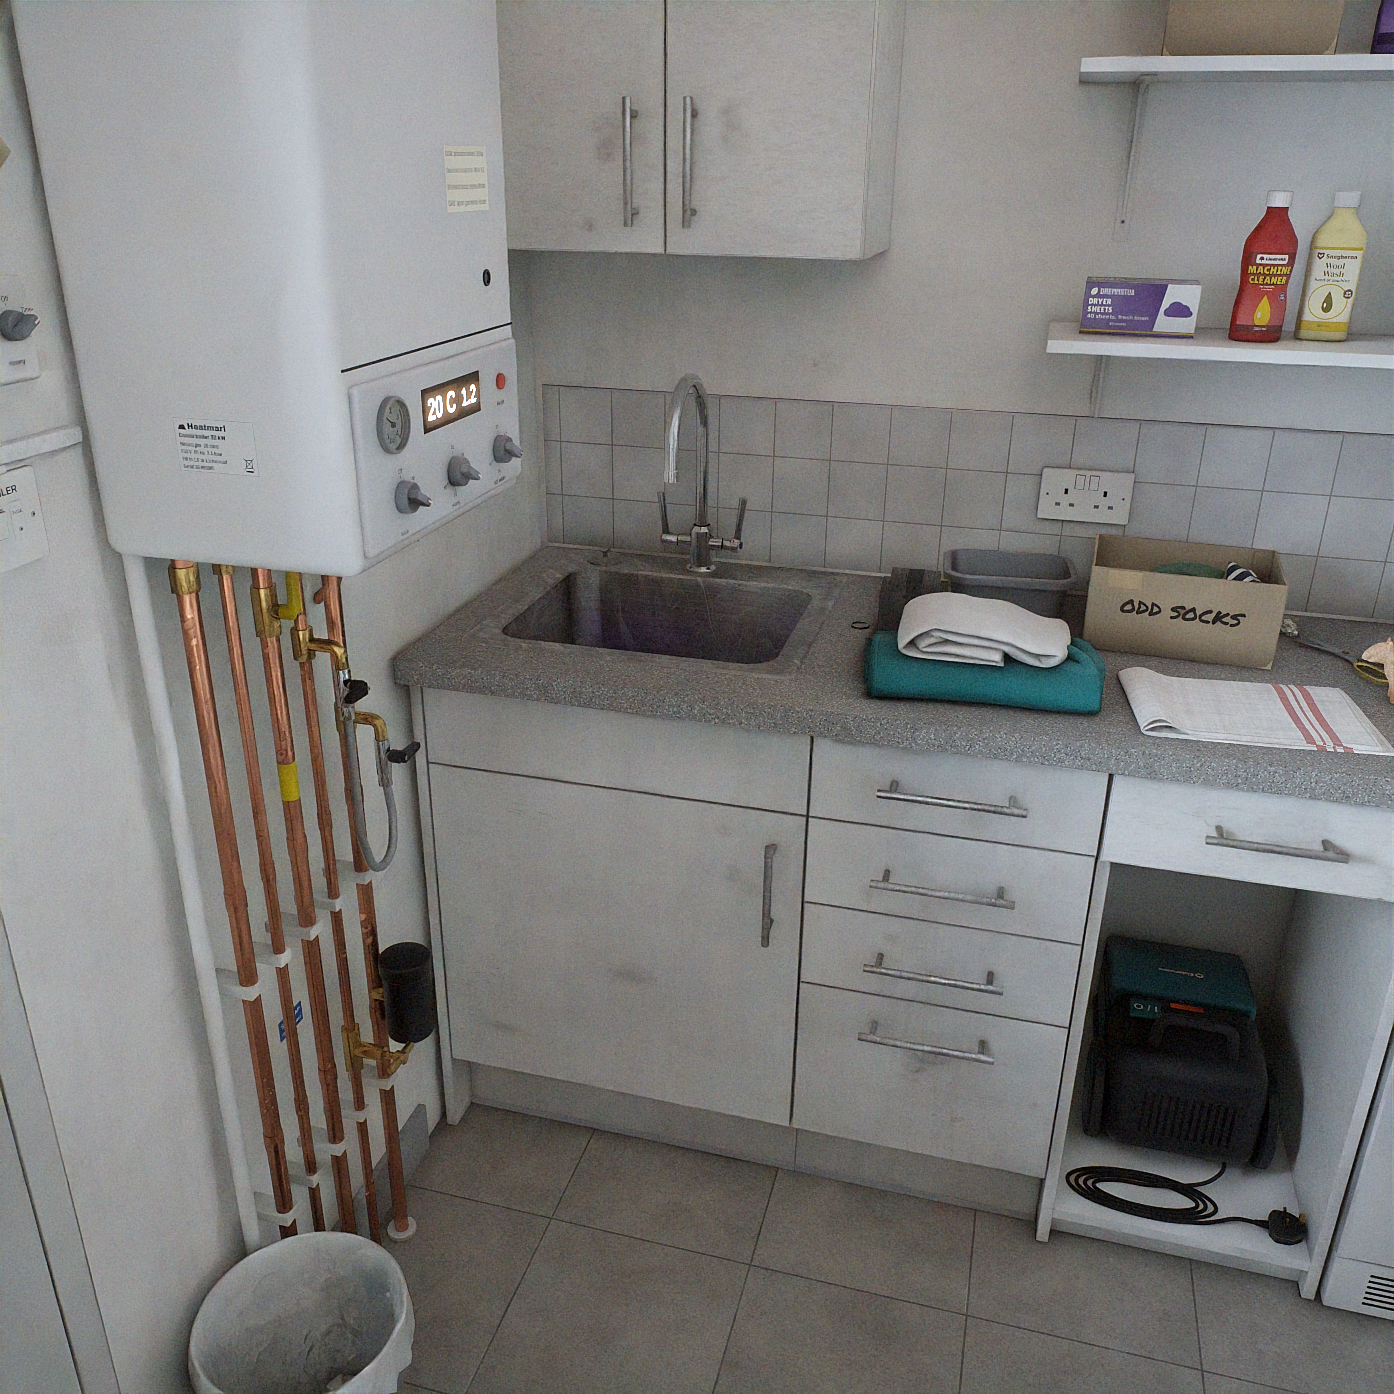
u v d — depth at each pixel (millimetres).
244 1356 1594
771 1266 1939
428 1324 1836
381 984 1801
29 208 1108
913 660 1707
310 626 1514
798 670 1797
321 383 1094
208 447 1150
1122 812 1649
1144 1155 2058
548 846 1925
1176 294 1774
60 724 1218
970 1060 1812
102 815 1290
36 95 1063
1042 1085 1847
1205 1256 1944
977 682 1675
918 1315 1859
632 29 1706
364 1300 1636
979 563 2070
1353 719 1640
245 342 1099
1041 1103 1859
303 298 1068
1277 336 1758
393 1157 1922
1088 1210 1949
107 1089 1348
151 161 1058
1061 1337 1827
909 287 2020
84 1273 1346
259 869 1581
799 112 1689
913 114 1922
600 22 1713
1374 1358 1800
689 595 2200
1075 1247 1979
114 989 1340
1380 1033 1690
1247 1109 1930
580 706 1767
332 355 1087
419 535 1277
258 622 1427
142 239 1088
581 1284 1904
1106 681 1771
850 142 1686
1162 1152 2065
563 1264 1938
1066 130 1874
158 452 1167
